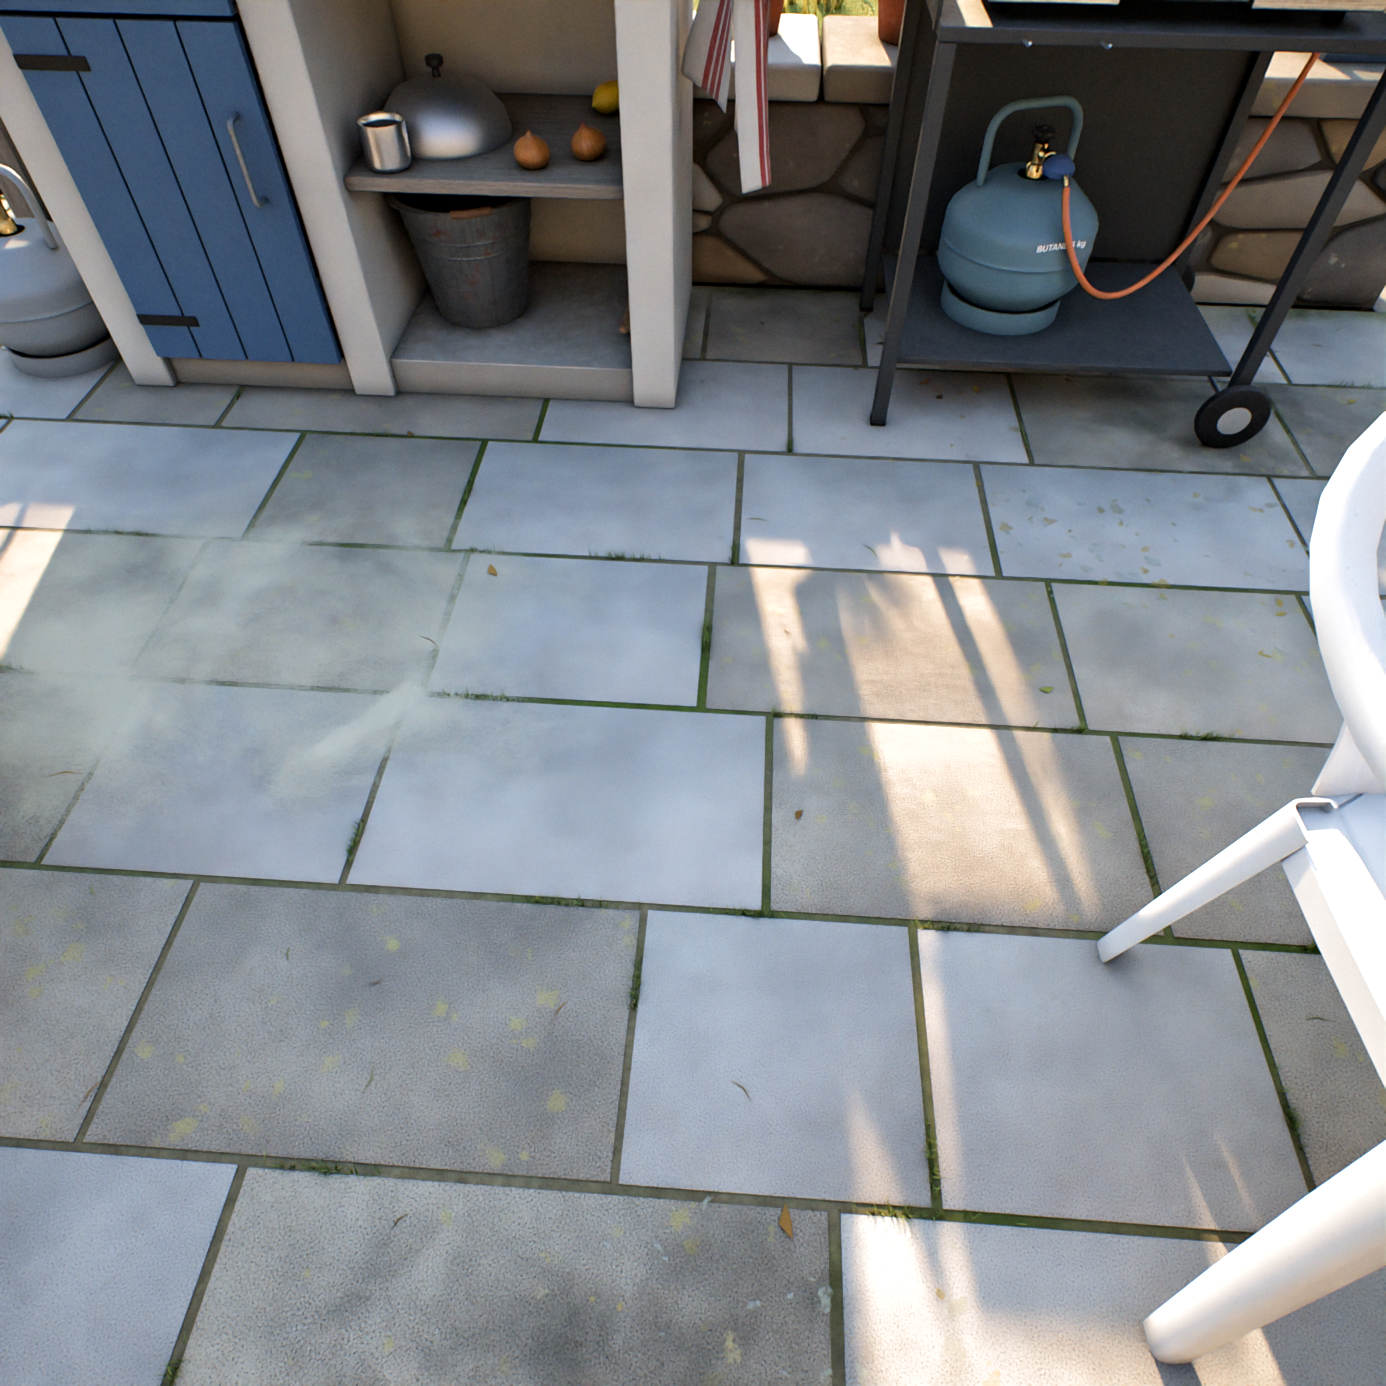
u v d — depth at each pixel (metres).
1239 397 1.857
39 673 1.532
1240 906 1.275
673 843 1.333
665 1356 0.947
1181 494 1.854
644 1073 1.127
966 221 1.844
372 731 1.459
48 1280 0.986
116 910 1.261
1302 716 1.491
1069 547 1.750
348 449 1.933
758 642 1.587
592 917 1.258
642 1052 1.143
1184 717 1.488
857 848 1.330
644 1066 1.132
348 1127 1.086
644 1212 1.031
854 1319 0.968
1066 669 1.558
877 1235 1.018
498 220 1.900
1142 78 1.916
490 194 1.741
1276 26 1.456
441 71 1.820
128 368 2.047
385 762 1.427
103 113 1.634
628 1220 1.026
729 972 1.210
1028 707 1.499
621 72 1.548
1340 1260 0.711
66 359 2.077
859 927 1.251
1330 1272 0.727
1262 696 1.517
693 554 1.730
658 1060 1.137
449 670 1.542
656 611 1.634
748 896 1.280
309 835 1.338
